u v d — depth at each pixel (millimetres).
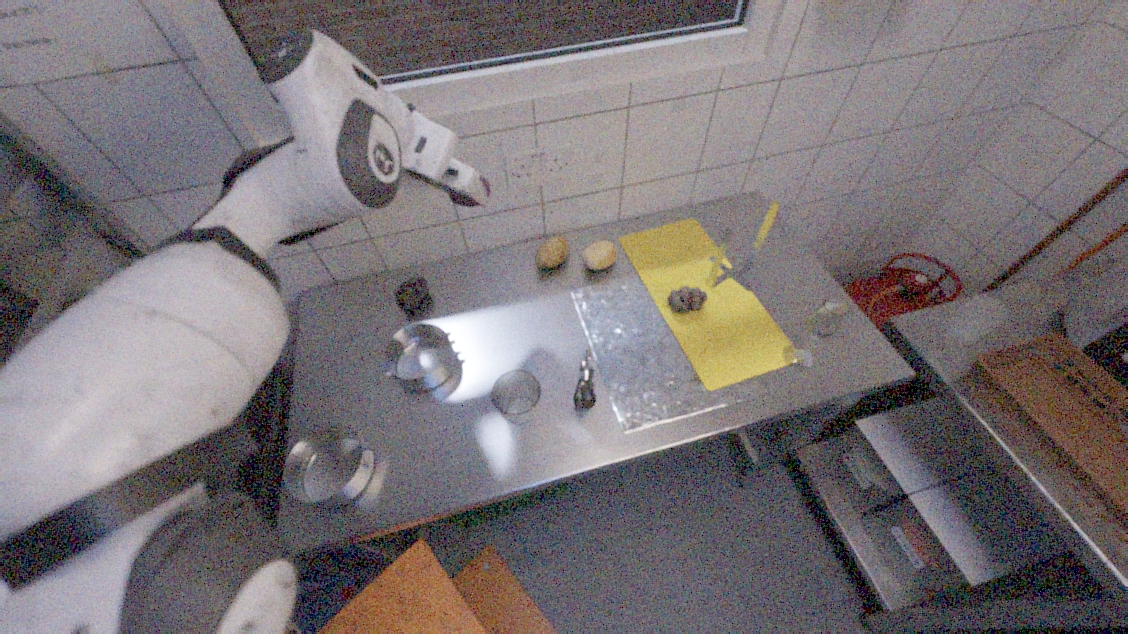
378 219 954
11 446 204
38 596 221
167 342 253
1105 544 685
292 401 866
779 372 861
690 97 922
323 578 1339
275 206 458
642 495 1586
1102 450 765
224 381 276
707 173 1102
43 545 213
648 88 881
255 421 1430
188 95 687
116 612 219
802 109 1024
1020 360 872
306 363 917
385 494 753
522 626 1360
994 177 1337
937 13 920
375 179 447
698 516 1538
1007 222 1331
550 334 936
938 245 1551
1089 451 765
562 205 1059
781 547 1471
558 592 1420
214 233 335
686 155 1040
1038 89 1179
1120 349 772
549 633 1347
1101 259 1145
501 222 1051
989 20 968
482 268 1057
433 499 745
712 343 903
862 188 1313
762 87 949
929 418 1239
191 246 303
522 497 1439
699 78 893
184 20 633
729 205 1157
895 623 1189
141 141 719
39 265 836
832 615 1356
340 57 437
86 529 215
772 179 1181
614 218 1139
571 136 920
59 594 221
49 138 683
